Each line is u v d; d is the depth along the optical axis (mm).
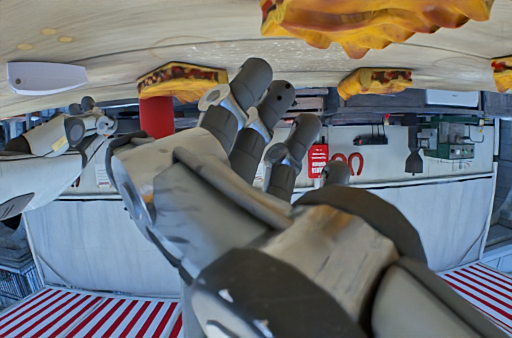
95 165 2040
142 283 2184
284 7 116
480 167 1996
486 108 1516
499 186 5085
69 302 2014
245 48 241
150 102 391
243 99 97
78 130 178
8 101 331
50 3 110
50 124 156
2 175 108
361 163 1922
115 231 2101
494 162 1960
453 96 1498
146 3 137
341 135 1980
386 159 2001
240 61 287
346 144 1989
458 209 2035
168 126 410
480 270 1964
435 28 107
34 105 416
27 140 137
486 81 327
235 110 96
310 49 248
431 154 1844
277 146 125
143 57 243
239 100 96
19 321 1480
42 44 163
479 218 2039
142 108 397
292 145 121
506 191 4778
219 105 91
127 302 2165
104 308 2002
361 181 2030
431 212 2055
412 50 232
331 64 309
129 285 2191
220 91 96
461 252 2120
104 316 1868
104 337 1577
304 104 1546
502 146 5044
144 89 320
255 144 110
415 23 111
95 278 2192
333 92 1749
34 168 134
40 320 1580
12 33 128
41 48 170
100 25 156
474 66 254
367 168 2014
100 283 2200
